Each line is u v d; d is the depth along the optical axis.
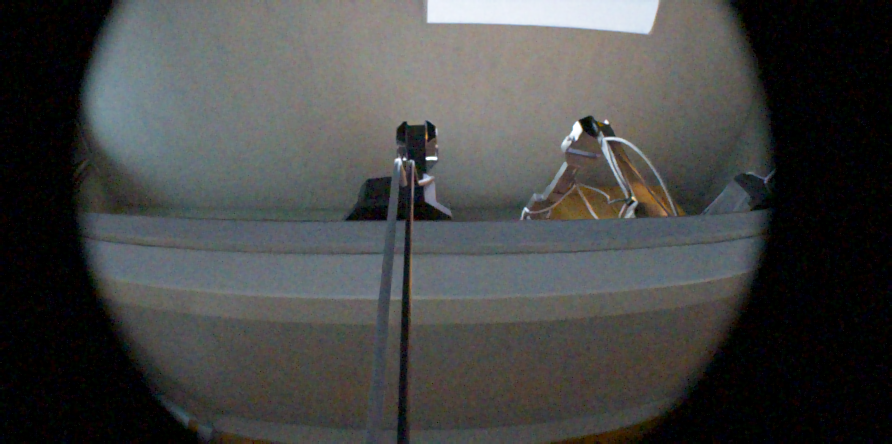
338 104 1.795
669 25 1.525
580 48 1.617
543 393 0.494
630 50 1.616
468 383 0.445
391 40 1.589
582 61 1.659
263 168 2.057
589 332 0.356
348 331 0.337
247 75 1.676
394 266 0.245
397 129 0.727
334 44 1.594
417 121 1.868
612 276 0.236
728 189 0.343
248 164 2.036
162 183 2.124
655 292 0.231
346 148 1.974
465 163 2.057
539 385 0.466
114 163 2.008
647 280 0.231
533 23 1.494
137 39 1.510
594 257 0.252
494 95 1.777
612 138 0.599
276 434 0.602
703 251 0.253
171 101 1.747
